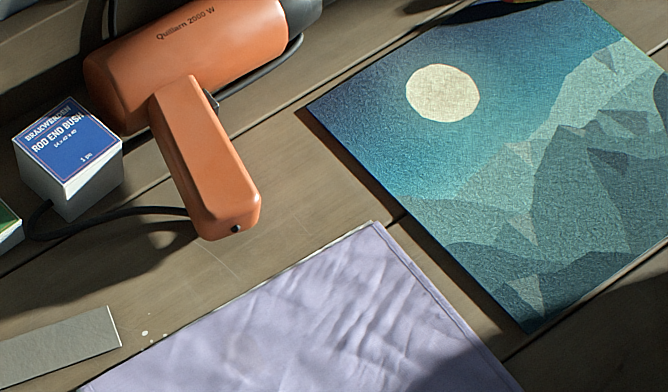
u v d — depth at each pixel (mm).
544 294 767
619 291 771
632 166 814
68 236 801
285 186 815
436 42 869
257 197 749
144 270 784
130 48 784
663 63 861
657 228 790
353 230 794
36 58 800
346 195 810
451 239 788
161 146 790
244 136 835
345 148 827
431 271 781
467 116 836
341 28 881
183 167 760
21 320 768
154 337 760
